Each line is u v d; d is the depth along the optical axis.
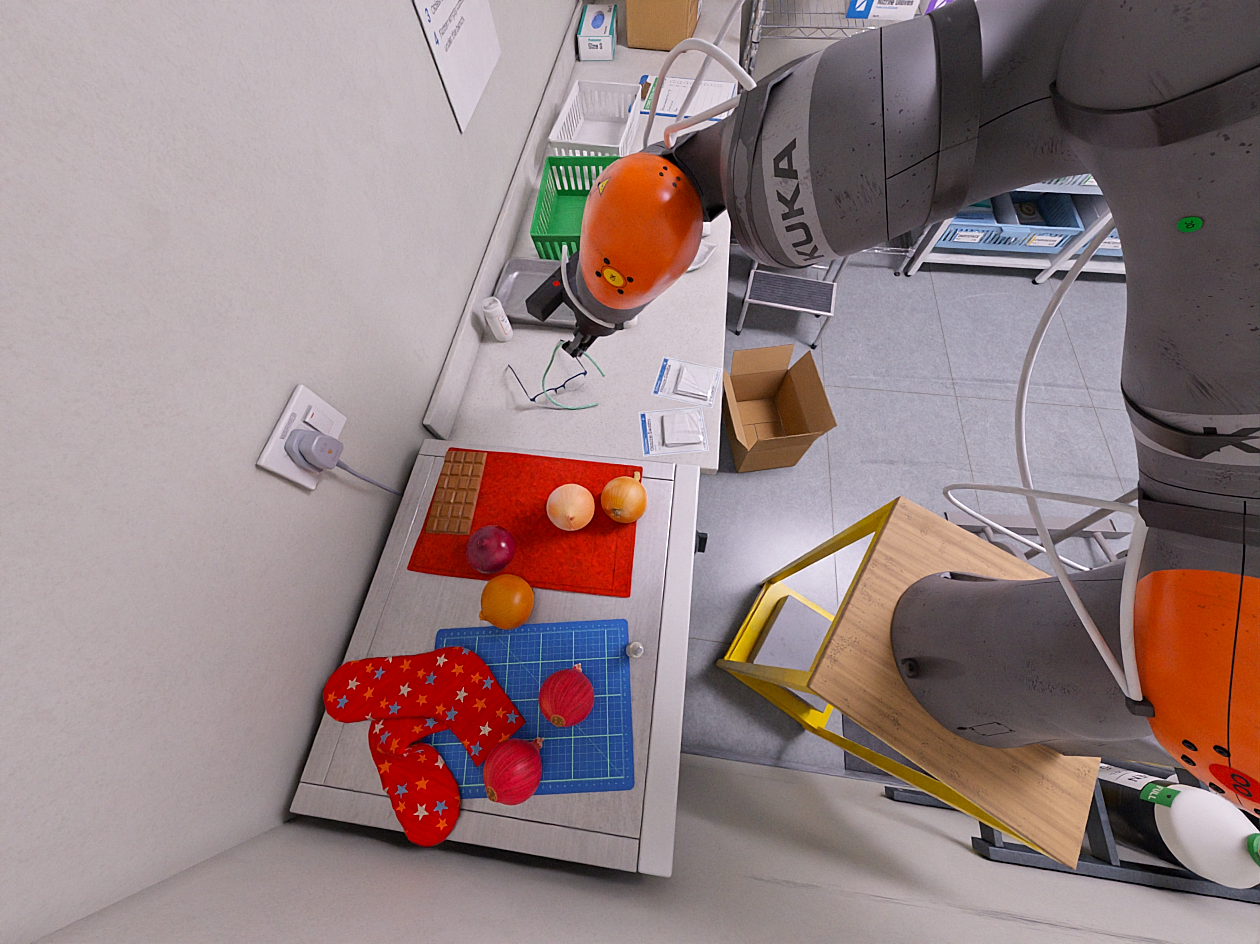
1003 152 0.270
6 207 0.304
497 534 0.646
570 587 0.667
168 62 0.387
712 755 1.332
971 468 1.793
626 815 0.553
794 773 1.268
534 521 0.712
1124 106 0.181
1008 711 0.493
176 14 0.389
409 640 0.647
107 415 0.370
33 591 0.336
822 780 1.230
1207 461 0.247
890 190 0.275
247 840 0.544
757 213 0.317
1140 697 0.307
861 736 1.419
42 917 0.361
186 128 0.405
